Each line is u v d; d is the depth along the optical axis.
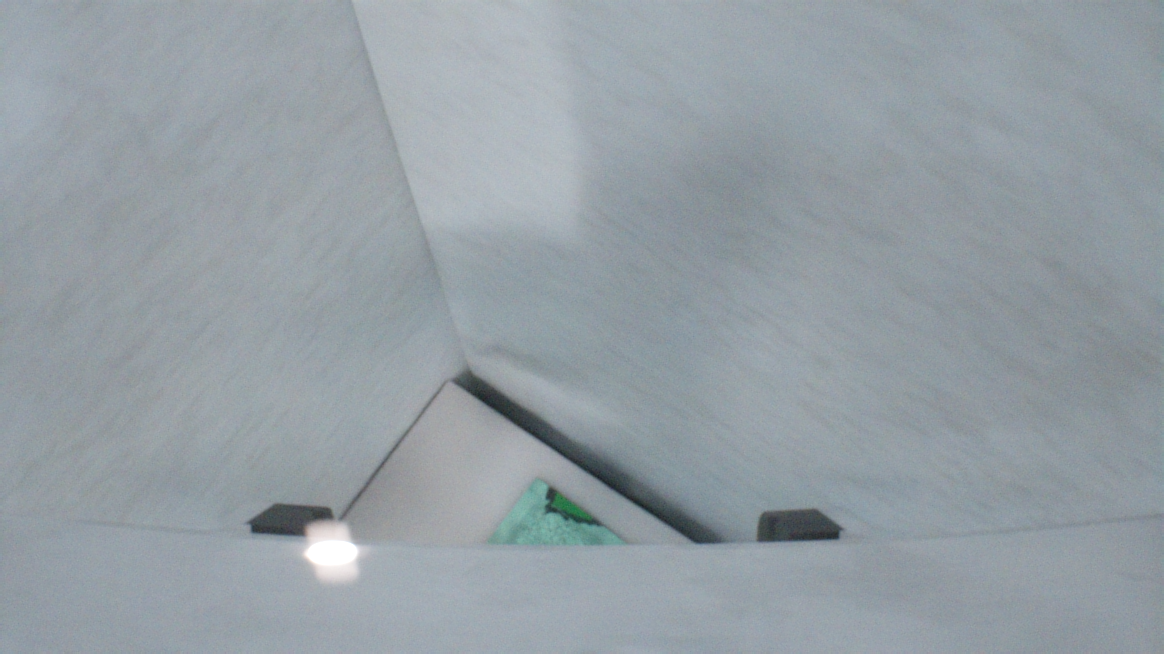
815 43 0.091
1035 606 0.054
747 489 0.254
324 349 0.227
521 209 0.183
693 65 0.108
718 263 0.149
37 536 0.066
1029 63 0.074
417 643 0.051
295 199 0.175
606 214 0.160
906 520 0.194
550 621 0.056
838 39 0.088
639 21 0.107
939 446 0.152
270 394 0.212
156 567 0.062
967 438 0.142
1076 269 0.092
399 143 0.195
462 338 0.321
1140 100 0.068
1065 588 0.057
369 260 0.223
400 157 0.202
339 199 0.191
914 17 0.079
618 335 0.212
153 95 0.120
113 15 0.104
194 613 0.053
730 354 0.179
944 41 0.079
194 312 0.163
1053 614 0.052
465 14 0.131
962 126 0.087
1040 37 0.070
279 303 0.192
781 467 0.218
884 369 0.142
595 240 0.173
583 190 0.158
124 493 0.171
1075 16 0.066
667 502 0.340
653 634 0.054
